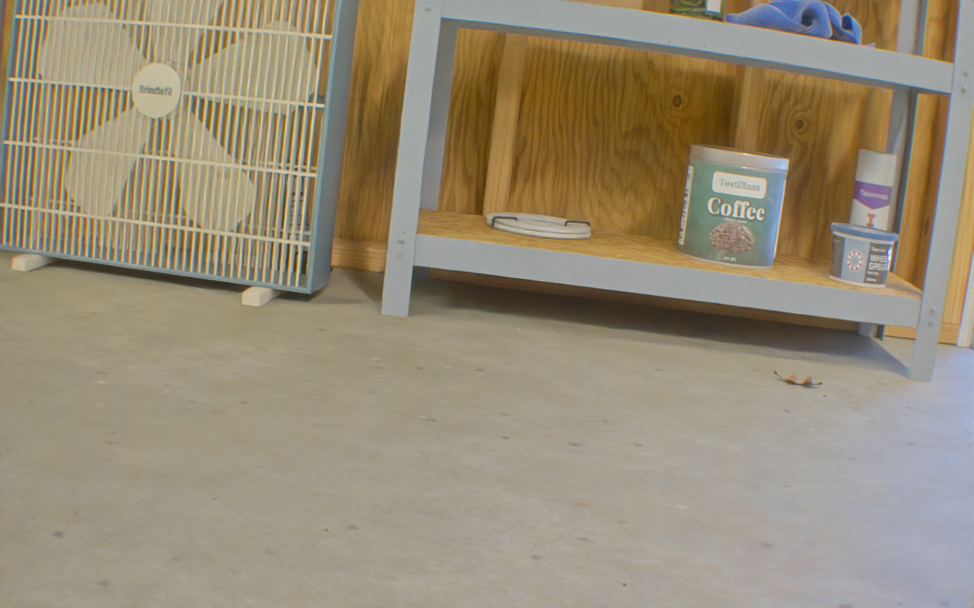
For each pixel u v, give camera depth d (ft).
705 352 5.646
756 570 3.012
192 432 3.594
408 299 5.631
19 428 3.379
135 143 5.670
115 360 4.270
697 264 5.689
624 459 3.862
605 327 5.961
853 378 5.442
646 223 6.883
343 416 3.970
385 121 6.860
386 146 6.885
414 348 5.049
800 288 5.531
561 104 6.790
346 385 4.352
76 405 3.683
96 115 5.563
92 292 5.345
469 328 5.568
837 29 5.679
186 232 5.602
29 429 3.386
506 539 3.071
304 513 3.074
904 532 3.391
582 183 6.863
